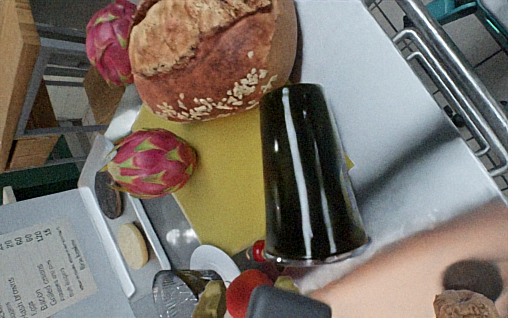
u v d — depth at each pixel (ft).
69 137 8.574
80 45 2.072
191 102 0.826
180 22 0.692
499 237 0.610
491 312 0.559
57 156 4.444
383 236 0.778
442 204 0.670
